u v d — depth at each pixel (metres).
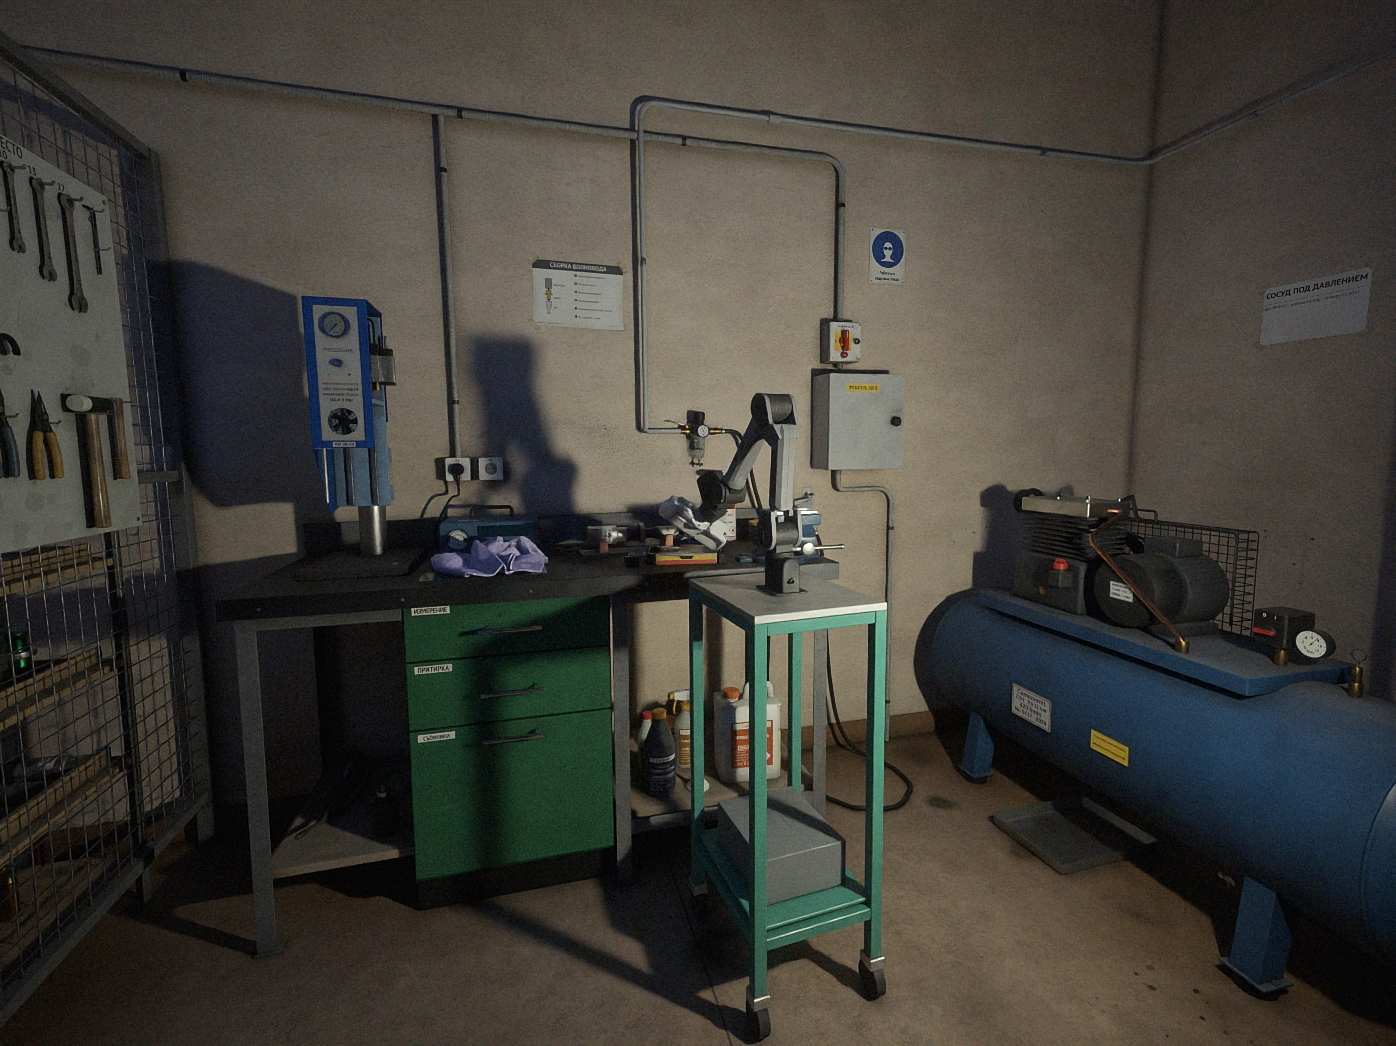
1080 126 2.596
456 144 2.015
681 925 1.617
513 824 1.671
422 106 1.945
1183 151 2.571
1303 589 2.225
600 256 2.159
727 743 1.918
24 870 1.660
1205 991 1.431
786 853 1.382
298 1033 1.343
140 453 1.879
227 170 1.869
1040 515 2.151
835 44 2.302
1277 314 2.272
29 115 1.748
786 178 2.301
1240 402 2.393
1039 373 2.660
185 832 1.997
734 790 1.895
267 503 1.973
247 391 1.932
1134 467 2.806
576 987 1.439
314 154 1.920
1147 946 1.553
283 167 1.903
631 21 2.116
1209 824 1.481
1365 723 1.325
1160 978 1.463
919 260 2.469
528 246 2.097
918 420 2.534
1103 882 1.773
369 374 1.604
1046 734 1.930
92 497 1.454
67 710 1.894
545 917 1.649
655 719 1.867
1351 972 1.489
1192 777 1.506
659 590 1.681
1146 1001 1.404
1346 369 2.094
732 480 1.560
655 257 2.207
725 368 2.309
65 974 1.510
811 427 2.418
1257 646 1.683
